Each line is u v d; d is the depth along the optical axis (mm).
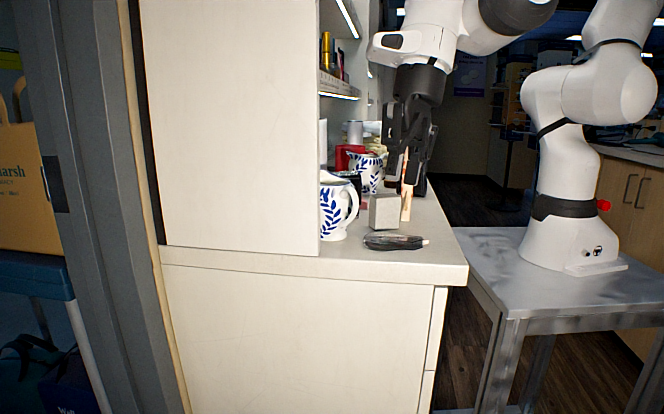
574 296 552
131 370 520
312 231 481
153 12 419
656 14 547
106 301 469
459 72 4796
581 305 525
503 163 4385
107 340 492
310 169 455
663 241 1236
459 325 1765
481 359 1508
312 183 460
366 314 508
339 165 921
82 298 491
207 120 454
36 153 533
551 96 610
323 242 545
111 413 613
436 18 463
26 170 548
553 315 525
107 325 482
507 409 1073
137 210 463
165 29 424
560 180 619
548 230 651
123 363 503
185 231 509
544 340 963
